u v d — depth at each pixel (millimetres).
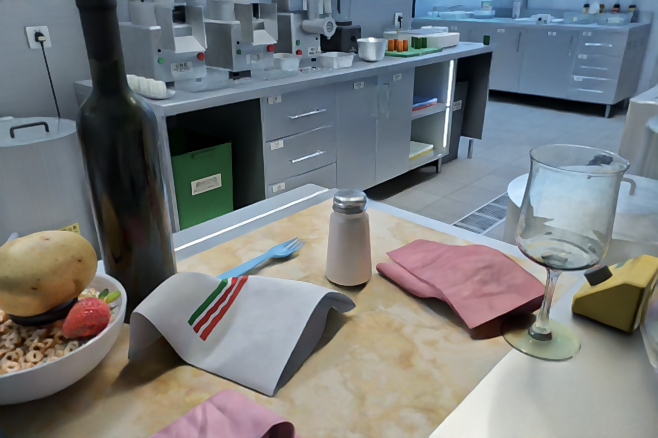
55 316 475
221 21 2542
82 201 2156
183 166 2310
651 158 1622
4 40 2218
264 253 683
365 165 3083
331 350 524
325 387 477
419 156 3670
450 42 3656
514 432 431
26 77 2314
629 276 537
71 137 2064
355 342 535
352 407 454
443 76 3610
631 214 1039
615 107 5793
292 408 453
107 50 468
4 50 2228
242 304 551
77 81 2466
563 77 5453
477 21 5860
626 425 438
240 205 2726
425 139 3859
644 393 472
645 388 478
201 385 479
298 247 703
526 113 5563
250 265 658
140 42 2286
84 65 2476
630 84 5494
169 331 491
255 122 2443
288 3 2913
